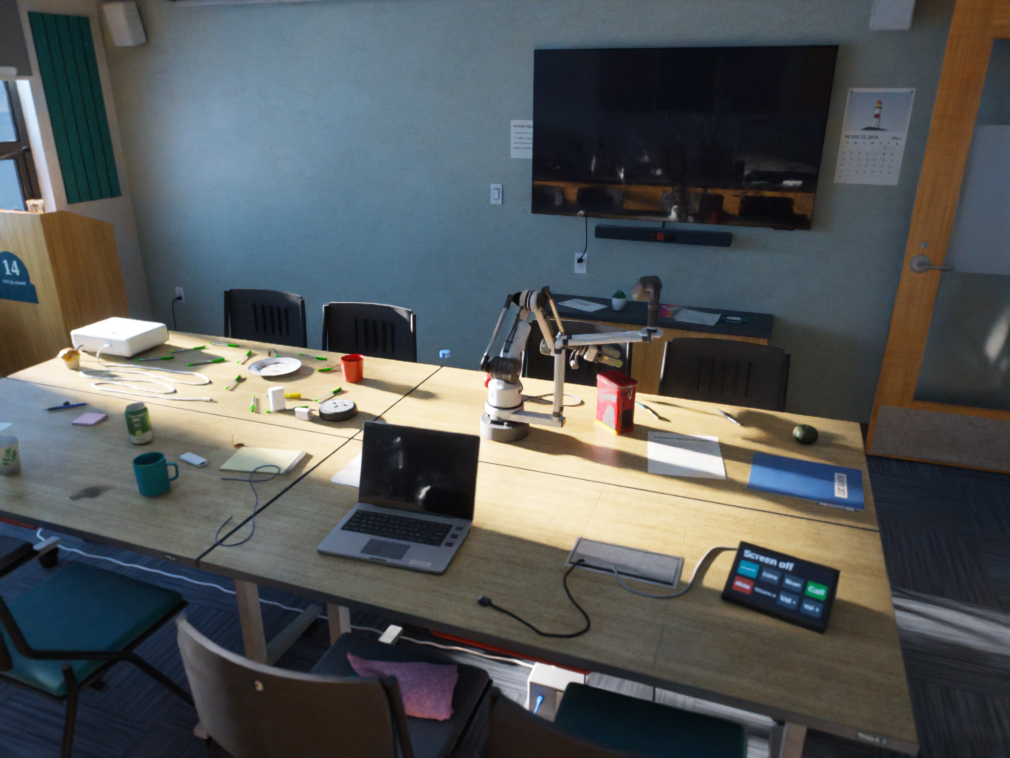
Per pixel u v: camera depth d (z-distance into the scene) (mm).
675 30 3634
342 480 2072
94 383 2746
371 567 1704
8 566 2218
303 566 1707
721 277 3966
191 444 2288
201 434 2354
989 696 2317
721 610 1566
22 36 4286
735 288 3961
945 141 3238
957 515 3299
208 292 5220
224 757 2101
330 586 1639
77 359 2894
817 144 3522
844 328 3840
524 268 4337
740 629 1512
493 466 2159
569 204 4034
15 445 2096
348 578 1666
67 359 2864
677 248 3993
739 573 1607
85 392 2676
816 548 1778
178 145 4878
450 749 1582
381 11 4104
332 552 1741
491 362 2282
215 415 2491
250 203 4840
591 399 2624
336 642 1868
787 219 3682
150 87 4798
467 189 4290
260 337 3605
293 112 4505
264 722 1283
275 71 4452
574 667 1498
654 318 2065
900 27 3210
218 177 4857
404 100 4236
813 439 2275
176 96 4753
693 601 1594
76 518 1895
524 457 2212
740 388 2854
